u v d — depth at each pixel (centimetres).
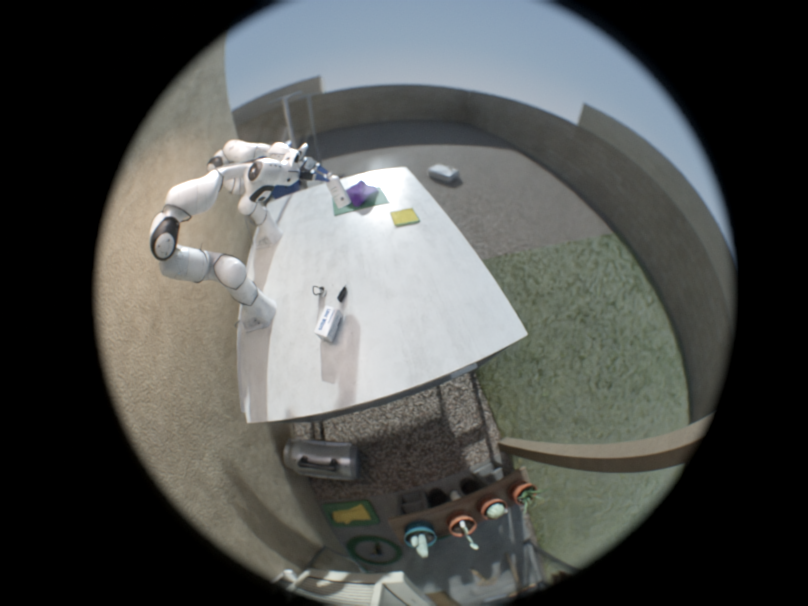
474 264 100.6
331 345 75.4
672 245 157.8
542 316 178.0
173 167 30.1
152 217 24.9
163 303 35.8
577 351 156.8
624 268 232.8
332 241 106.8
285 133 527.3
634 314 180.7
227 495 23.5
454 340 78.8
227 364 74.7
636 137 206.7
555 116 329.1
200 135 42.2
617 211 294.7
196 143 41.8
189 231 55.5
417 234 111.0
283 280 91.5
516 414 129.6
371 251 103.0
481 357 75.0
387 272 95.8
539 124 399.4
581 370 145.7
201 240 66.9
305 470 77.0
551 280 204.0
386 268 97.1
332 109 527.7
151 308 27.5
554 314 179.7
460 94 593.5
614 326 171.0
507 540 58.9
